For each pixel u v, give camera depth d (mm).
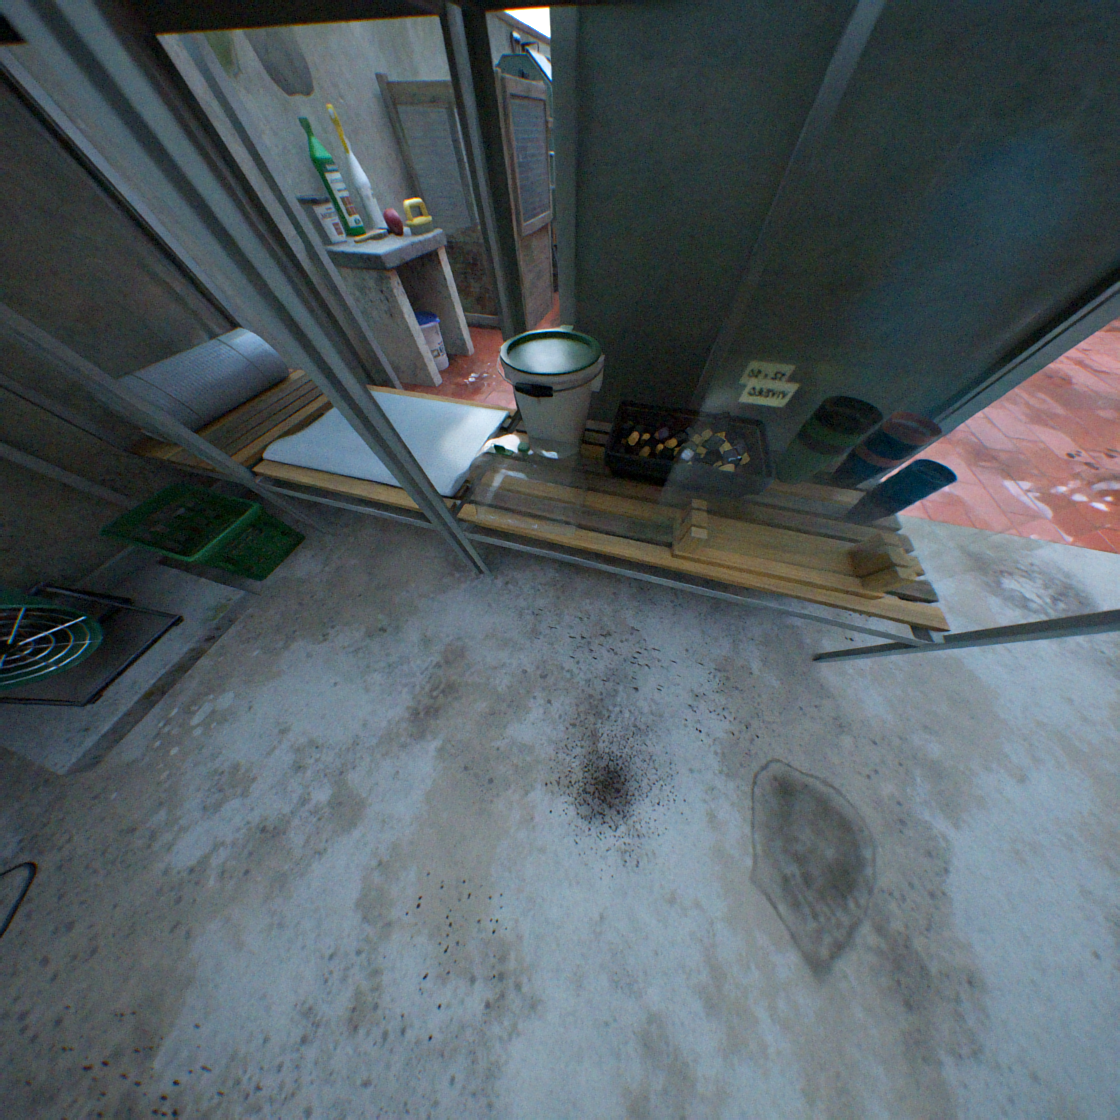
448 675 626
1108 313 428
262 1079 360
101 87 149
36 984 401
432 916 434
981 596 728
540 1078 360
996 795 510
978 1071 361
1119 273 347
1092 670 628
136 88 144
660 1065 364
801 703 593
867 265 458
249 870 462
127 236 651
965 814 496
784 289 508
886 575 406
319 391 810
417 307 1361
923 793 512
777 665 636
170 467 757
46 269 577
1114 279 350
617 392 761
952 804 504
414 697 602
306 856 470
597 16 348
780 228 416
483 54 342
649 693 605
